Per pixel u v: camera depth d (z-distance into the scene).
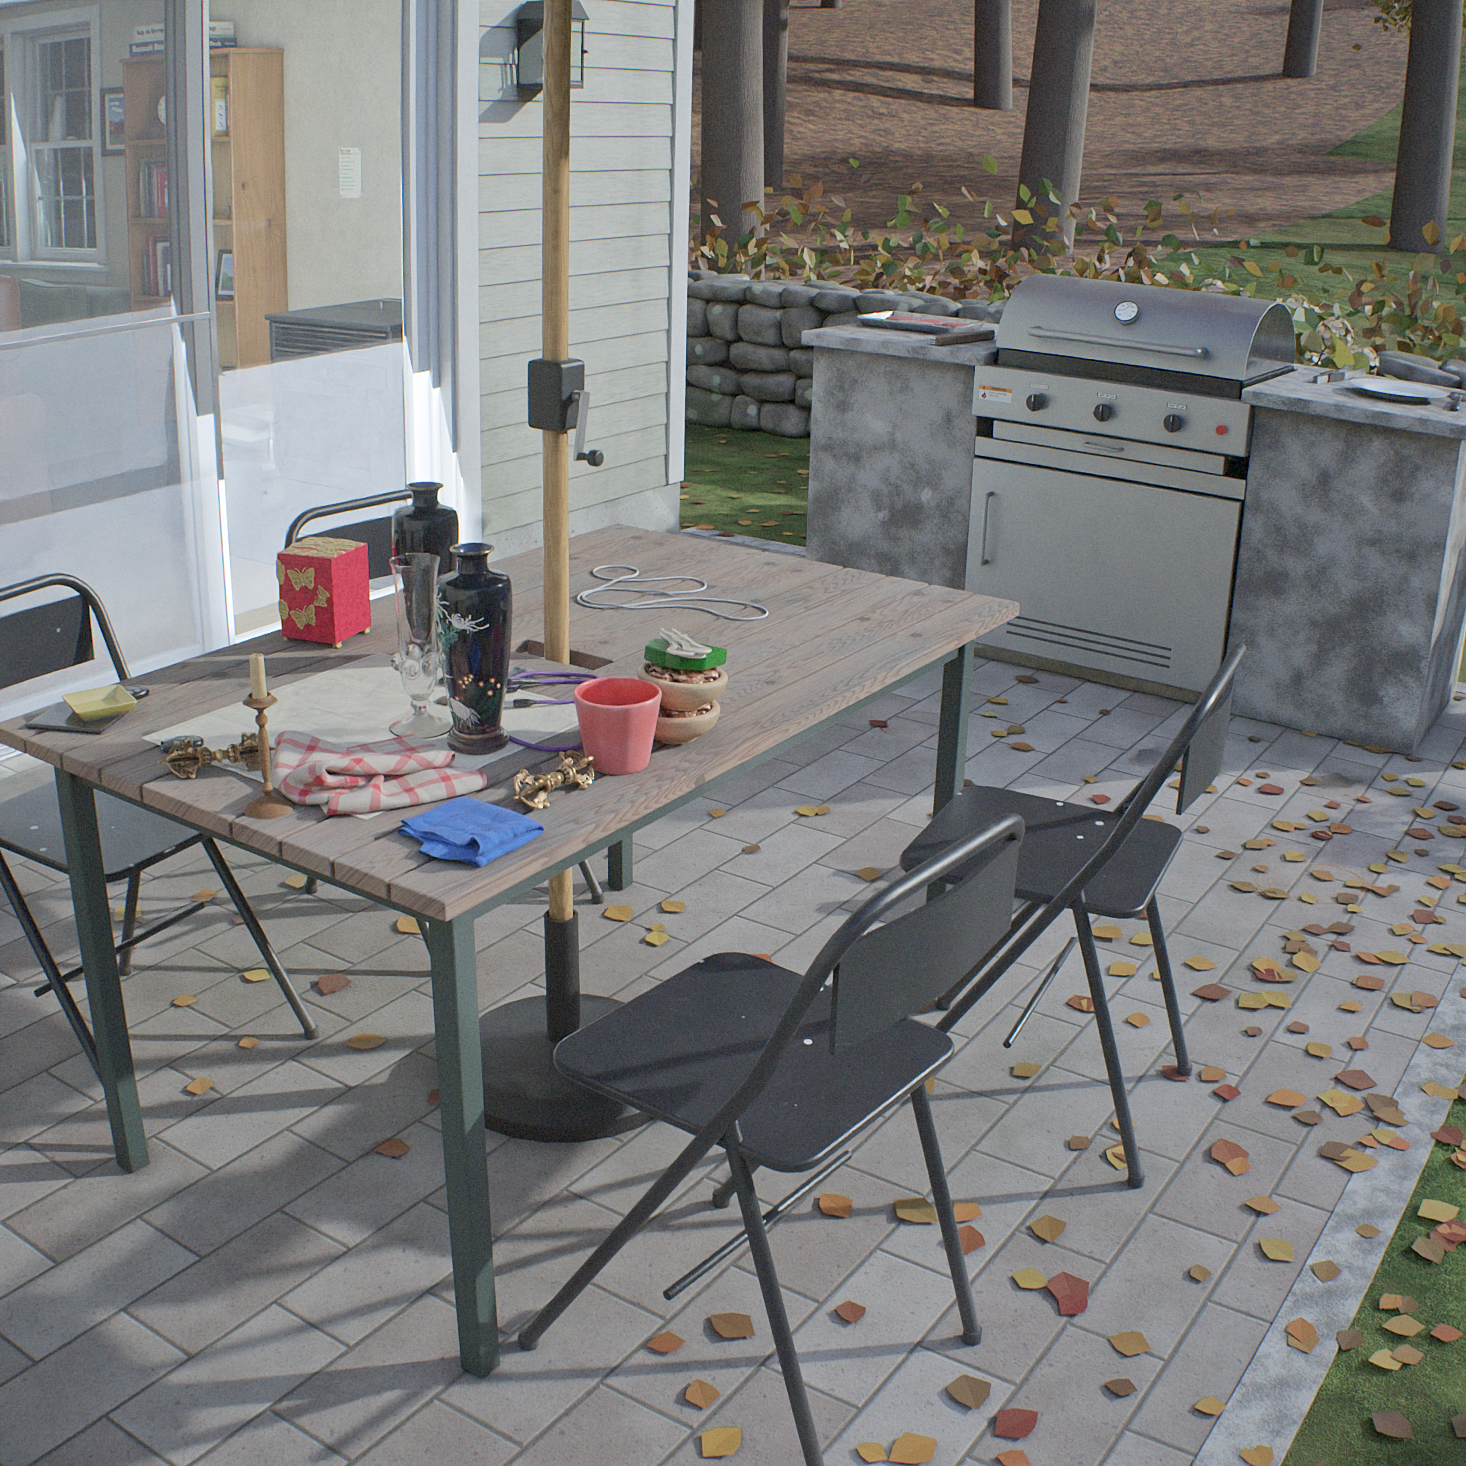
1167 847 2.551
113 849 2.422
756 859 3.533
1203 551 4.361
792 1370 1.840
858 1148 2.558
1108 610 4.568
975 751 4.159
